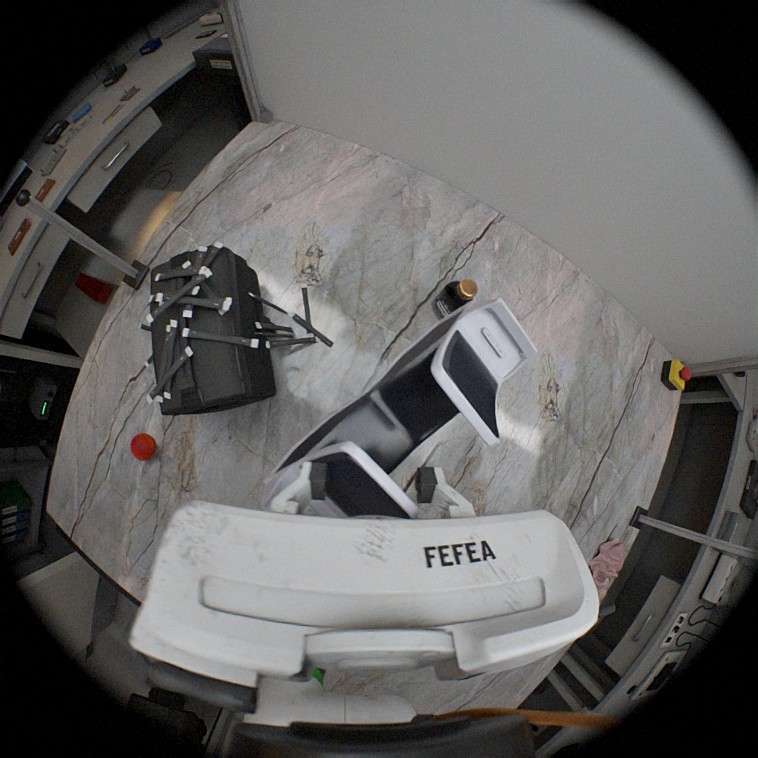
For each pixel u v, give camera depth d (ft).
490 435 0.522
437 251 1.961
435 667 0.291
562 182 1.473
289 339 1.801
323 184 1.936
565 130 1.123
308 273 1.855
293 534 0.378
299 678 0.246
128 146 1.994
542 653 0.236
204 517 0.372
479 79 1.086
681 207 1.017
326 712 0.908
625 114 0.808
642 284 1.758
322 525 0.399
